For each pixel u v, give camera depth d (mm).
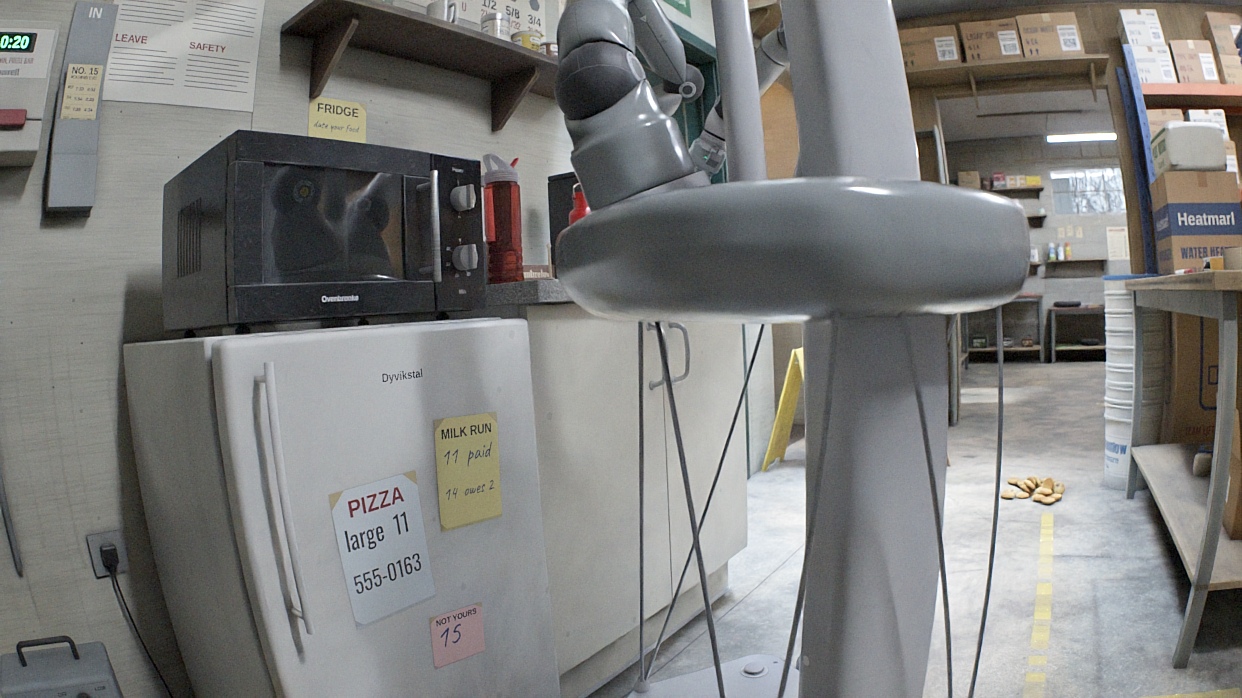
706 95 3162
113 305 1035
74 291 959
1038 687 1104
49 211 895
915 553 634
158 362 872
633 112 747
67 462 930
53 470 900
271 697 758
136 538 1042
